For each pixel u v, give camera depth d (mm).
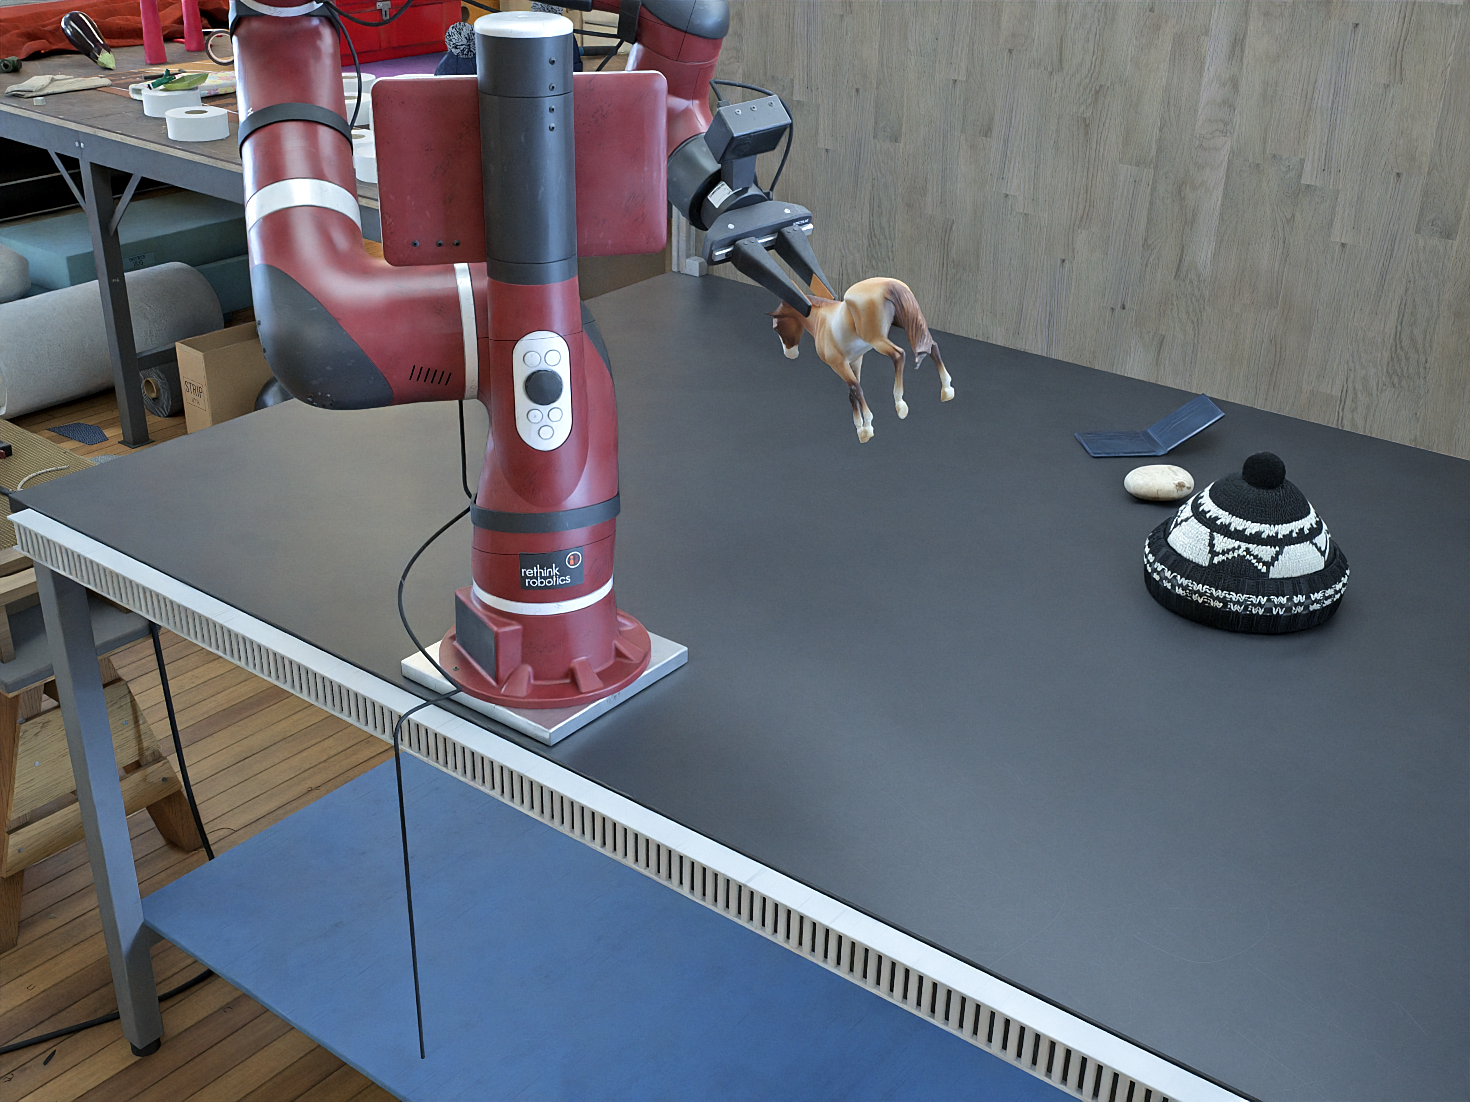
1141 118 2278
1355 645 1696
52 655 2061
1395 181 2098
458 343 1461
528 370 1429
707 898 1358
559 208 1382
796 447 2150
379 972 2173
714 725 1530
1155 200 2307
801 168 2664
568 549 1494
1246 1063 1146
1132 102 2278
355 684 1589
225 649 1714
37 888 2682
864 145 2574
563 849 2425
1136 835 1387
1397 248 2125
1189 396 2356
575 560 1500
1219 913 1295
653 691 1583
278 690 3258
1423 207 2087
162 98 4022
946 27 2416
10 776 2452
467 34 3842
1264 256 2238
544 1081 2001
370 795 2539
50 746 2476
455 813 2501
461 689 1522
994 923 1278
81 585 2024
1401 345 2164
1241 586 1693
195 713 3174
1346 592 1805
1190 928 1277
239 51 1600
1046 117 2366
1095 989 1211
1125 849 1369
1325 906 1306
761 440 2170
